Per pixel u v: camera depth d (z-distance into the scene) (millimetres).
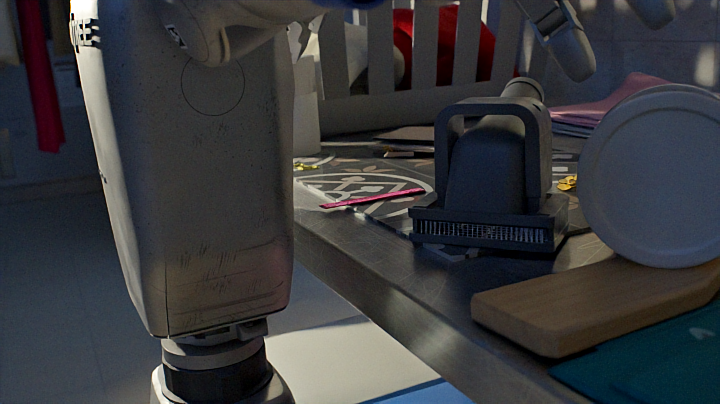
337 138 1002
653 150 398
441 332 399
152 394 627
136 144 463
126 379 2262
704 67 1025
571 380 315
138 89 452
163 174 471
